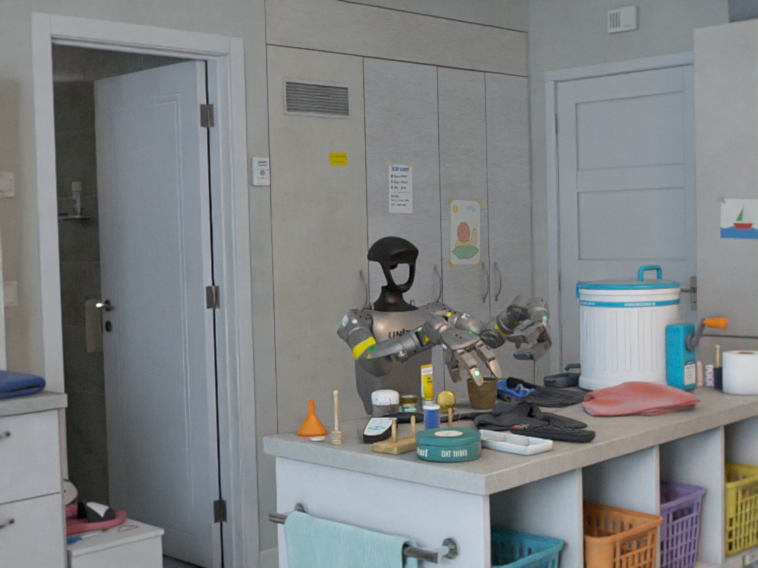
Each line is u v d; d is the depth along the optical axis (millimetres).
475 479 1992
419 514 2121
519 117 5613
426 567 2116
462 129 5307
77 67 5199
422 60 5104
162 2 4109
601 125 5415
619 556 2276
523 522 2315
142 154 4664
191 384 4508
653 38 5173
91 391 5257
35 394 3130
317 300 4672
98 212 4920
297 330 4597
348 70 4778
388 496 2177
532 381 5721
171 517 4655
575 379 3029
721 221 4410
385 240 3023
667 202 5185
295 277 4585
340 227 4759
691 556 2607
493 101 5467
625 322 2830
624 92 5299
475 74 5368
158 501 4714
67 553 3214
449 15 5230
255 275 4438
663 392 2642
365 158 4862
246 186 4380
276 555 4519
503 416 2487
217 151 4372
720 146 4398
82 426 5332
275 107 4497
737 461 2913
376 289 4917
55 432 3137
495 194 5488
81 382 5317
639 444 2338
